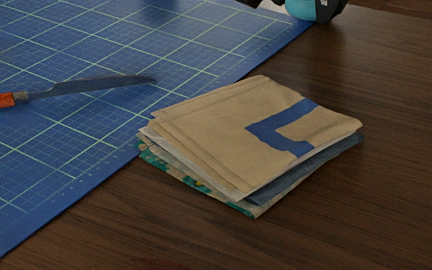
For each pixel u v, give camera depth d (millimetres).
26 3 716
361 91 562
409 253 401
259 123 496
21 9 703
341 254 400
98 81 550
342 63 604
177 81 572
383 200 442
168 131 488
